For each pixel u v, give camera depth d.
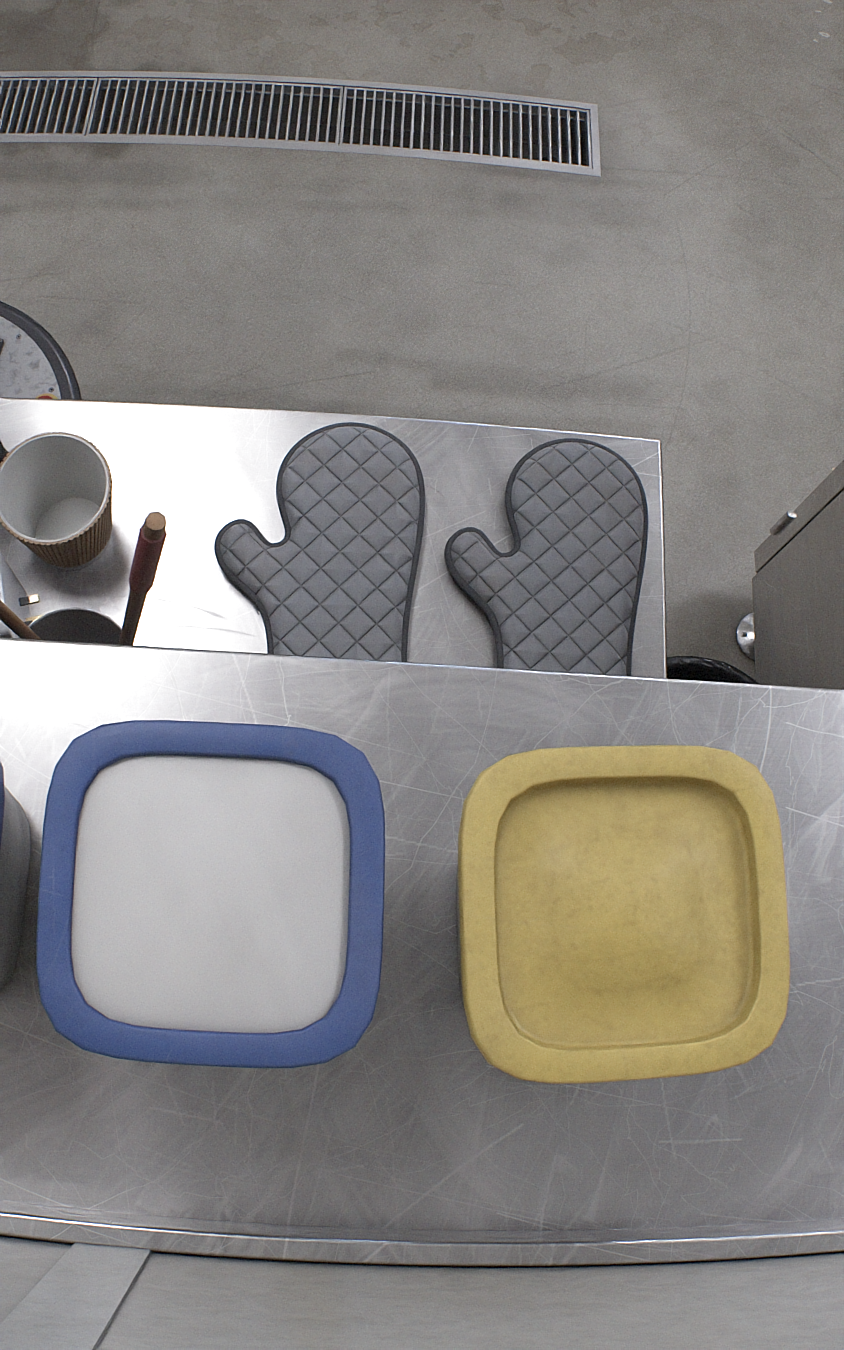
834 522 1.660
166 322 2.180
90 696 0.568
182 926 0.434
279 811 0.447
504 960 0.444
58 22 2.347
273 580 1.104
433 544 1.153
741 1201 0.532
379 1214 0.520
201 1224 0.500
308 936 0.437
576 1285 0.460
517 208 2.299
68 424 1.156
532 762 0.456
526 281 2.258
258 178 2.273
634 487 1.157
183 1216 0.513
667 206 2.330
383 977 0.547
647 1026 0.441
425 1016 0.544
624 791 0.463
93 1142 0.518
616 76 2.409
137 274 2.201
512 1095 0.538
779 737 0.589
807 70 2.467
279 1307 0.410
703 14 2.483
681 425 2.207
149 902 0.435
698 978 0.447
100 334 2.165
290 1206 0.518
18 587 1.068
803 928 0.566
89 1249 0.469
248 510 1.148
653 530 1.174
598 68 2.411
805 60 2.475
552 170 2.329
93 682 0.570
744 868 0.459
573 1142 0.534
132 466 1.150
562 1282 0.465
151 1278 0.438
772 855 0.454
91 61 2.324
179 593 1.123
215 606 1.123
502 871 0.452
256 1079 0.531
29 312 2.167
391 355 2.196
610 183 2.333
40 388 1.852
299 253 2.236
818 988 0.560
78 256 2.203
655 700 0.588
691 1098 0.543
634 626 1.132
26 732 0.561
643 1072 0.430
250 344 2.181
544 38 2.421
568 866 0.453
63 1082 0.524
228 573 1.113
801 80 2.457
